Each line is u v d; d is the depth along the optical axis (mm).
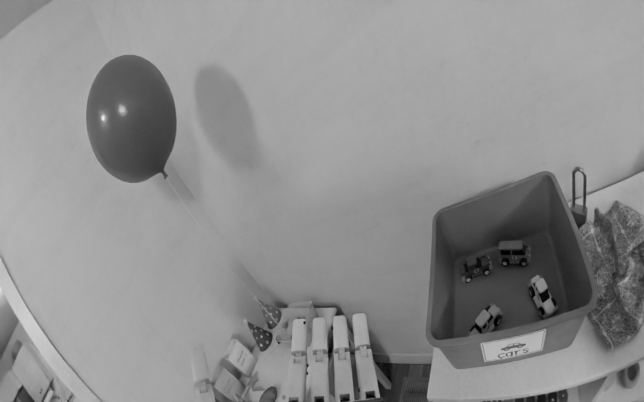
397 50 468
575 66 294
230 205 1037
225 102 734
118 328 743
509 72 382
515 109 412
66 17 619
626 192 278
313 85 591
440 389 402
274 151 763
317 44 529
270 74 619
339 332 215
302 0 482
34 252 492
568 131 363
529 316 357
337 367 188
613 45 213
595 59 256
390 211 703
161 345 876
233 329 1177
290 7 501
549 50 314
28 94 483
